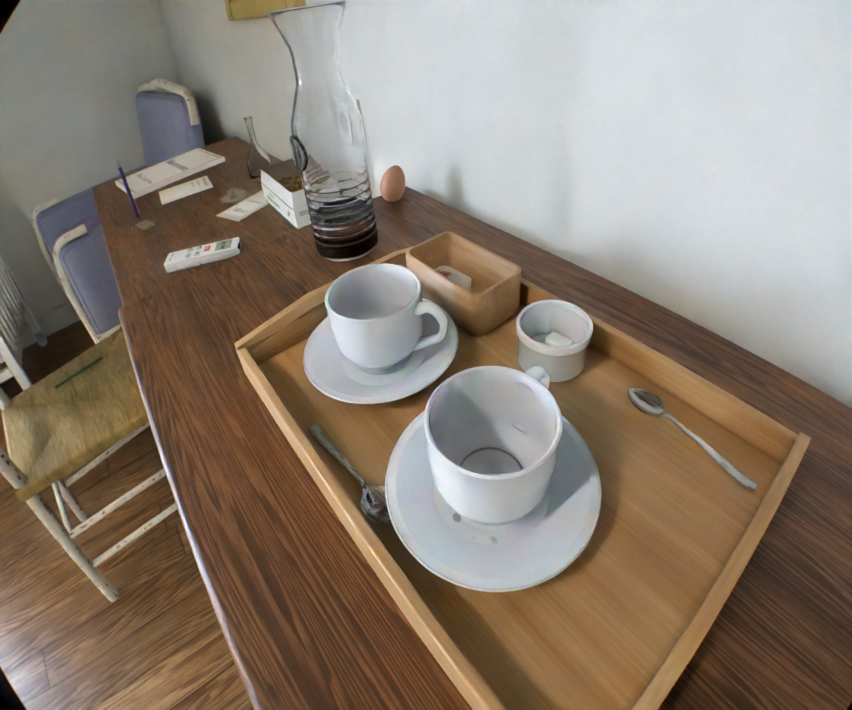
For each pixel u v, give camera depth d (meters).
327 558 0.322
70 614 1.129
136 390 1.104
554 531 0.301
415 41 0.711
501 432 0.354
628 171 0.516
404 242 0.673
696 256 0.490
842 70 0.309
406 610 0.275
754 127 0.389
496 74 0.611
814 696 0.221
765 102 0.373
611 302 0.525
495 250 0.635
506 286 0.469
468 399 0.344
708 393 0.371
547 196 0.629
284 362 0.475
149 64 2.035
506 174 0.674
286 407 0.391
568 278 0.568
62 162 1.952
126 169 2.162
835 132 0.335
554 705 0.238
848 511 0.306
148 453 1.564
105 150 2.062
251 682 0.263
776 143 0.379
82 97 1.900
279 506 0.356
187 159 1.449
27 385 1.634
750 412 0.346
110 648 1.066
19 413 1.065
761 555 0.293
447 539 0.305
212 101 1.803
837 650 0.237
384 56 0.790
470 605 0.283
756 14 0.346
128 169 2.169
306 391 0.440
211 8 1.401
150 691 0.992
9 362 1.556
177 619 1.128
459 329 0.494
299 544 0.331
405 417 0.405
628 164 0.512
